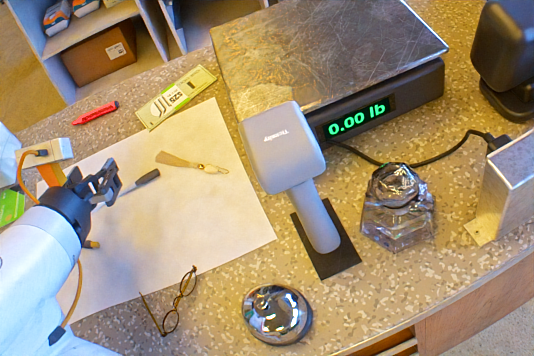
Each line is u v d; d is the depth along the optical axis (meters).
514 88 0.627
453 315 0.606
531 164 0.418
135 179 0.562
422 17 0.825
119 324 0.378
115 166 0.476
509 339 1.087
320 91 0.542
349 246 0.491
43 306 0.245
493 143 0.474
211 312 0.418
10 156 0.550
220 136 0.627
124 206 0.524
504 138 0.479
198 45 2.027
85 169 0.568
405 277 0.462
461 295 0.460
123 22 1.912
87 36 1.577
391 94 0.594
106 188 0.398
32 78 2.070
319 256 0.481
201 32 2.104
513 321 1.135
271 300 0.395
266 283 0.423
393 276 0.464
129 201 0.531
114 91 0.708
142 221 0.508
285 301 0.400
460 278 0.457
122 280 0.430
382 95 0.587
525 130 0.614
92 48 1.766
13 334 0.223
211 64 0.753
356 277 0.464
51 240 0.280
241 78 0.565
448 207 0.530
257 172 0.368
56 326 0.256
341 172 0.577
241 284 0.452
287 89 0.547
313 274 0.467
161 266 0.458
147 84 0.720
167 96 0.690
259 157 0.374
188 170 0.579
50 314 0.251
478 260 0.473
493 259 0.472
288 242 0.499
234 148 0.610
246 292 0.445
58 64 1.668
